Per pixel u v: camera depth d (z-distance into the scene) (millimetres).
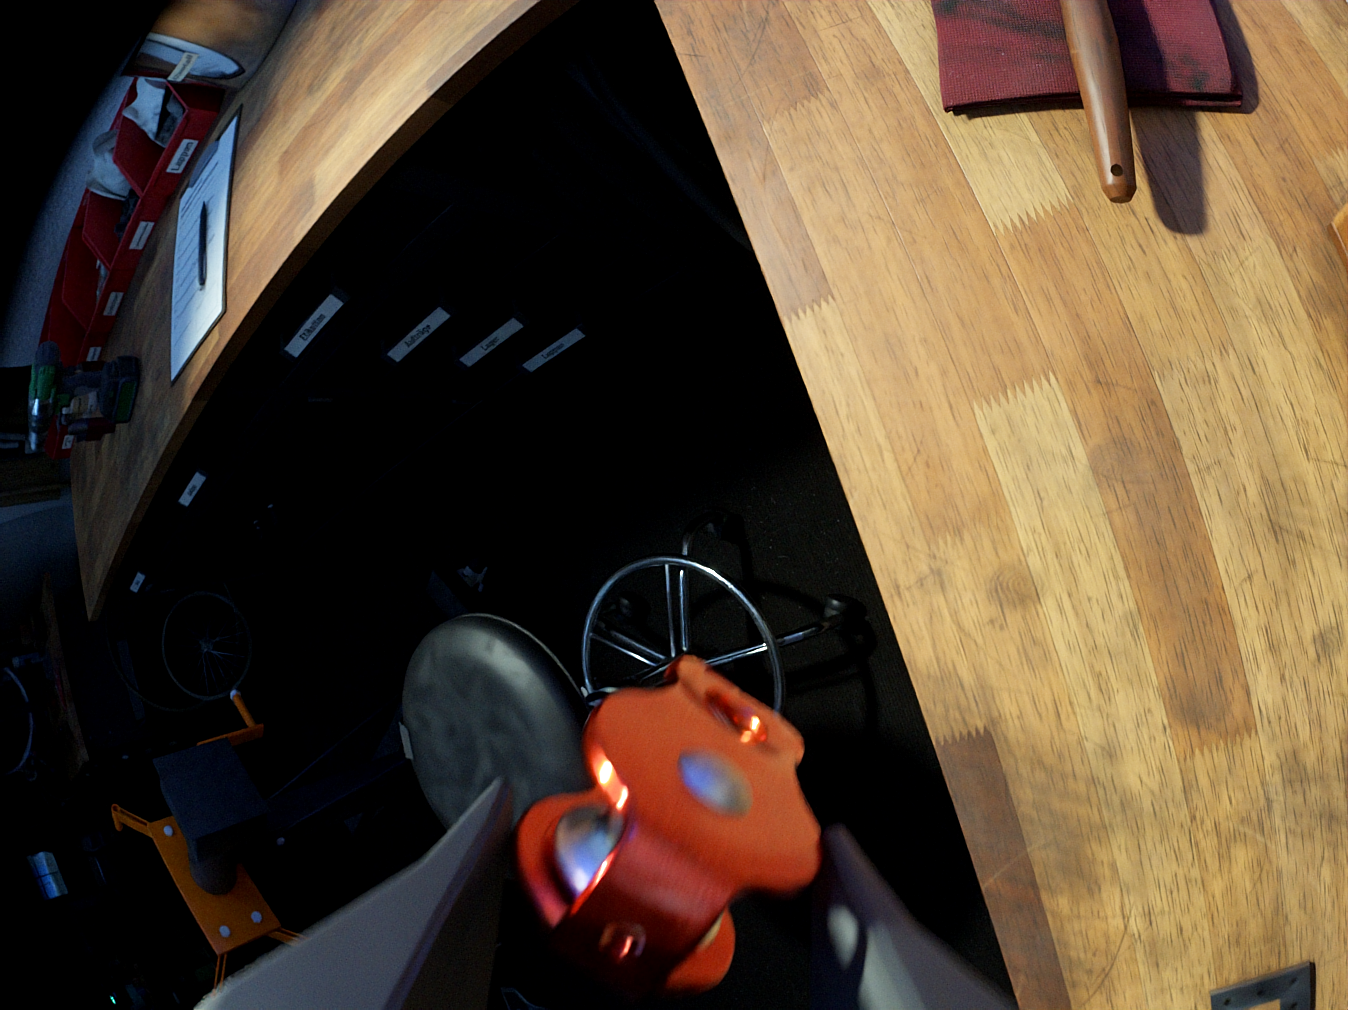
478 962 90
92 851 4810
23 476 1623
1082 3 259
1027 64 296
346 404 1025
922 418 352
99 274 838
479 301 924
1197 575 308
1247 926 306
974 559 350
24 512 1632
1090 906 341
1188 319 297
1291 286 273
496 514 1584
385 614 1805
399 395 1091
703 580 1387
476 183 664
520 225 787
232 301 628
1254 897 304
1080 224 310
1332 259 262
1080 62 269
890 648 1259
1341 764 283
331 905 2269
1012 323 330
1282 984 294
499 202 718
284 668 2122
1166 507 311
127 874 5163
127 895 5663
